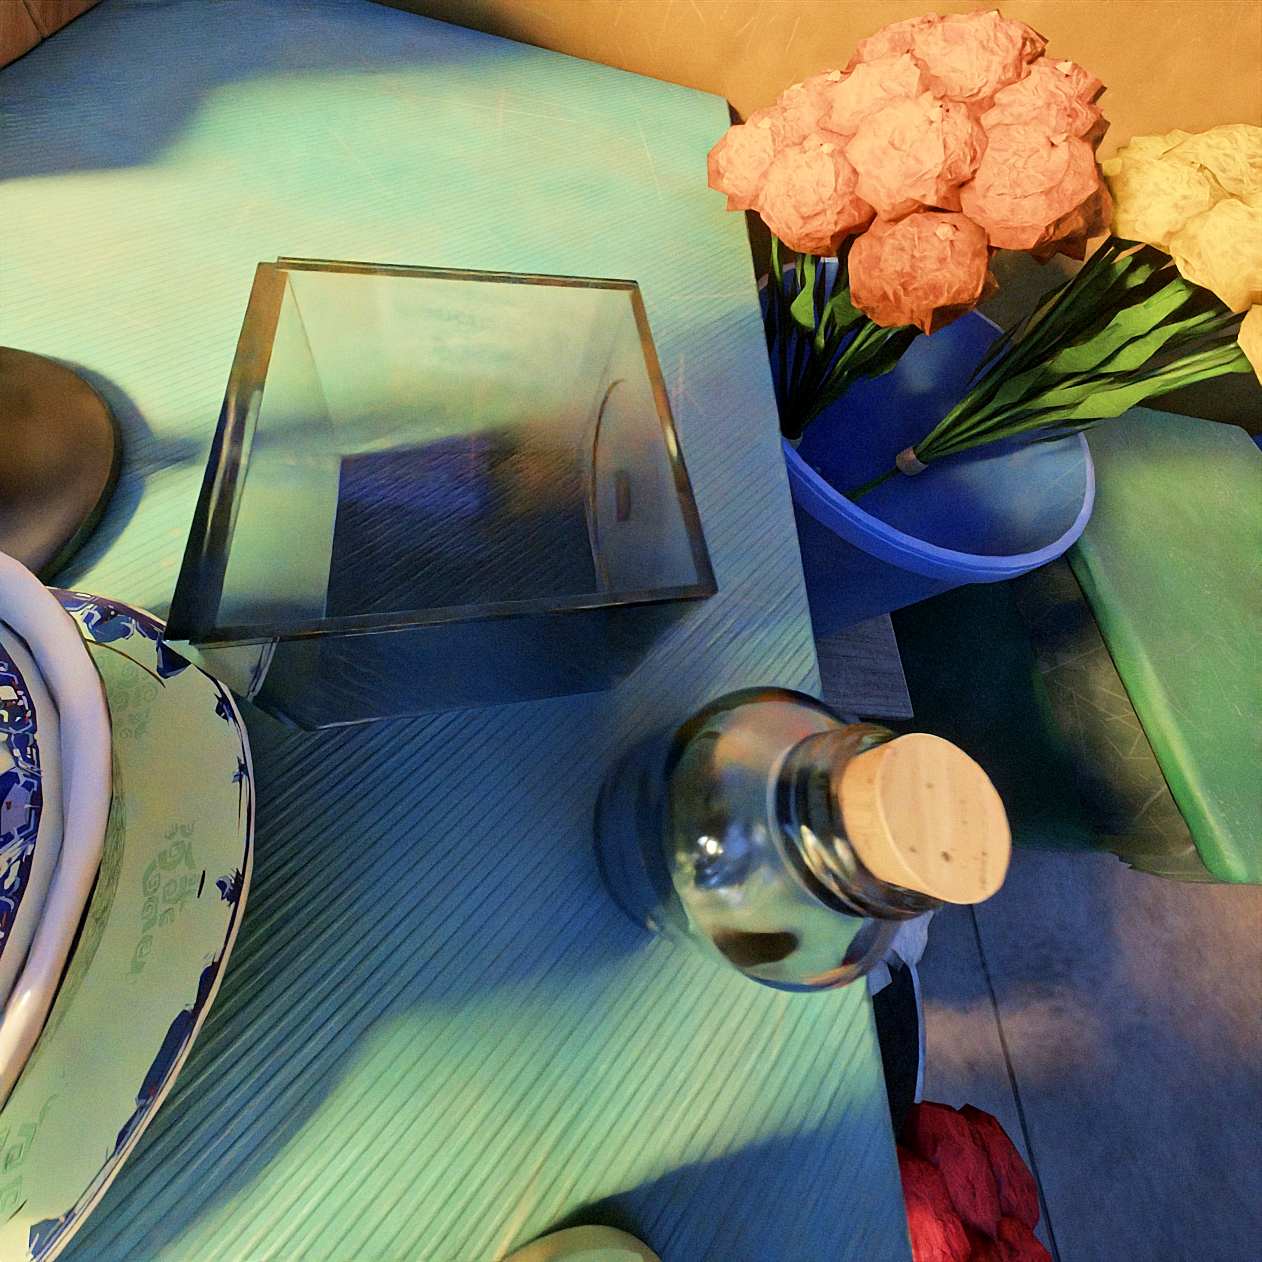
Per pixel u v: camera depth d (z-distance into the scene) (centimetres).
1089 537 44.9
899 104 21.1
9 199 20.4
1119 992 82.5
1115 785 40.0
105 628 12.1
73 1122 8.7
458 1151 10.6
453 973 11.9
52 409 15.7
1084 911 87.5
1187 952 87.5
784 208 23.3
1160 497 49.5
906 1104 40.5
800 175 22.5
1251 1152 75.7
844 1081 12.3
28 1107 9.0
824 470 59.1
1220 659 41.0
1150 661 39.6
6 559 8.2
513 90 32.5
